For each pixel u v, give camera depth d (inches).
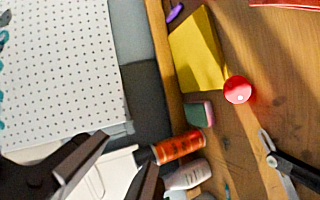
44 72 13.71
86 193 15.41
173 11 15.09
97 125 16.10
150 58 18.91
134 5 17.86
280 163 7.88
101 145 2.54
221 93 13.00
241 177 12.43
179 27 15.20
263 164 9.91
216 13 10.89
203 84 14.11
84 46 15.32
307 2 3.98
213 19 11.40
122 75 17.64
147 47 18.72
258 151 10.26
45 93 13.82
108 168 16.54
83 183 15.33
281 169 7.82
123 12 17.37
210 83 13.14
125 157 17.34
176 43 16.63
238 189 13.01
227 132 13.32
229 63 11.29
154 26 17.76
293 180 7.49
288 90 7.36
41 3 12.93
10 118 12.16
